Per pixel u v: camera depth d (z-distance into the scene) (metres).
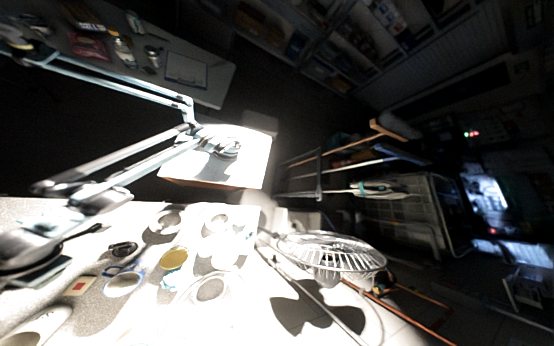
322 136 2.626
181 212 0.564
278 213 1.641
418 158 0.713
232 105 1.875
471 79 3.026
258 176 0.849
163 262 0.492
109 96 1.279
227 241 0.652
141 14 1.623
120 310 0.454
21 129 0.993
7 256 0.182
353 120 3.375
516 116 3.388
